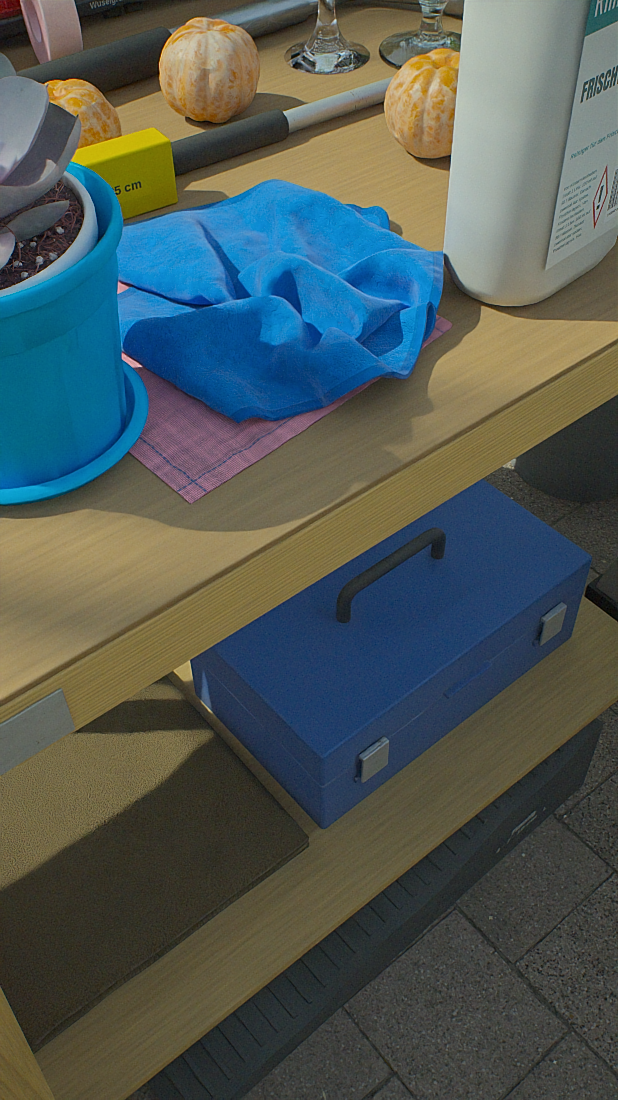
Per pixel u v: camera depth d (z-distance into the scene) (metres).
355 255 0.571
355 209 0.609
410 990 1.053
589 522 1.501
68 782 1.005
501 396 0.497
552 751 1.044
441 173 0.648
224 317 0.495
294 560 0.453
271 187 0.602
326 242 0.574
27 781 1.006
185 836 0.962
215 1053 0.983
